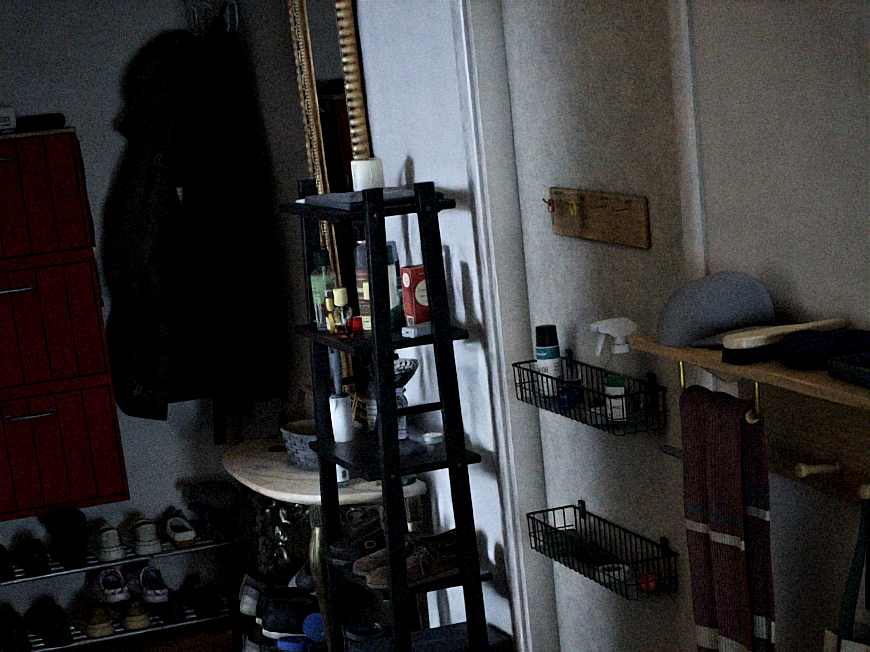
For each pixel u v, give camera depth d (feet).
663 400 11.484
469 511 13.489
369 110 14.759
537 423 13.371
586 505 12.882
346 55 14.641
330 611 14.932
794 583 10.011
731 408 9.276
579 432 12.758
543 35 12.086
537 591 13.662
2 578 18.789
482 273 13.111
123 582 19.343
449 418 13.283
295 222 17.172
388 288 12.925
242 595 16.732
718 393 9.500
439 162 13.592
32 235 18.757
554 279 12.657
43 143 18.604
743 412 9.235
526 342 13.208
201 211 17.748
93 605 19.646
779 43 9.135
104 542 19.119
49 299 18.951
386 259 12.875
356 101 14.736
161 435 20.246
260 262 17.590
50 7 18.901
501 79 12.727
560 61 11.929
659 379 11.504
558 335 12.772
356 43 14.634
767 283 9.679
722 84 9.710
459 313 13.798
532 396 12.773
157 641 19.787
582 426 12.693
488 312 13.162
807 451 9.512
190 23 19.264
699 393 9.610
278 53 16.676
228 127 17.579
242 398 17.860
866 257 8.801
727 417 9.302
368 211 12.759
